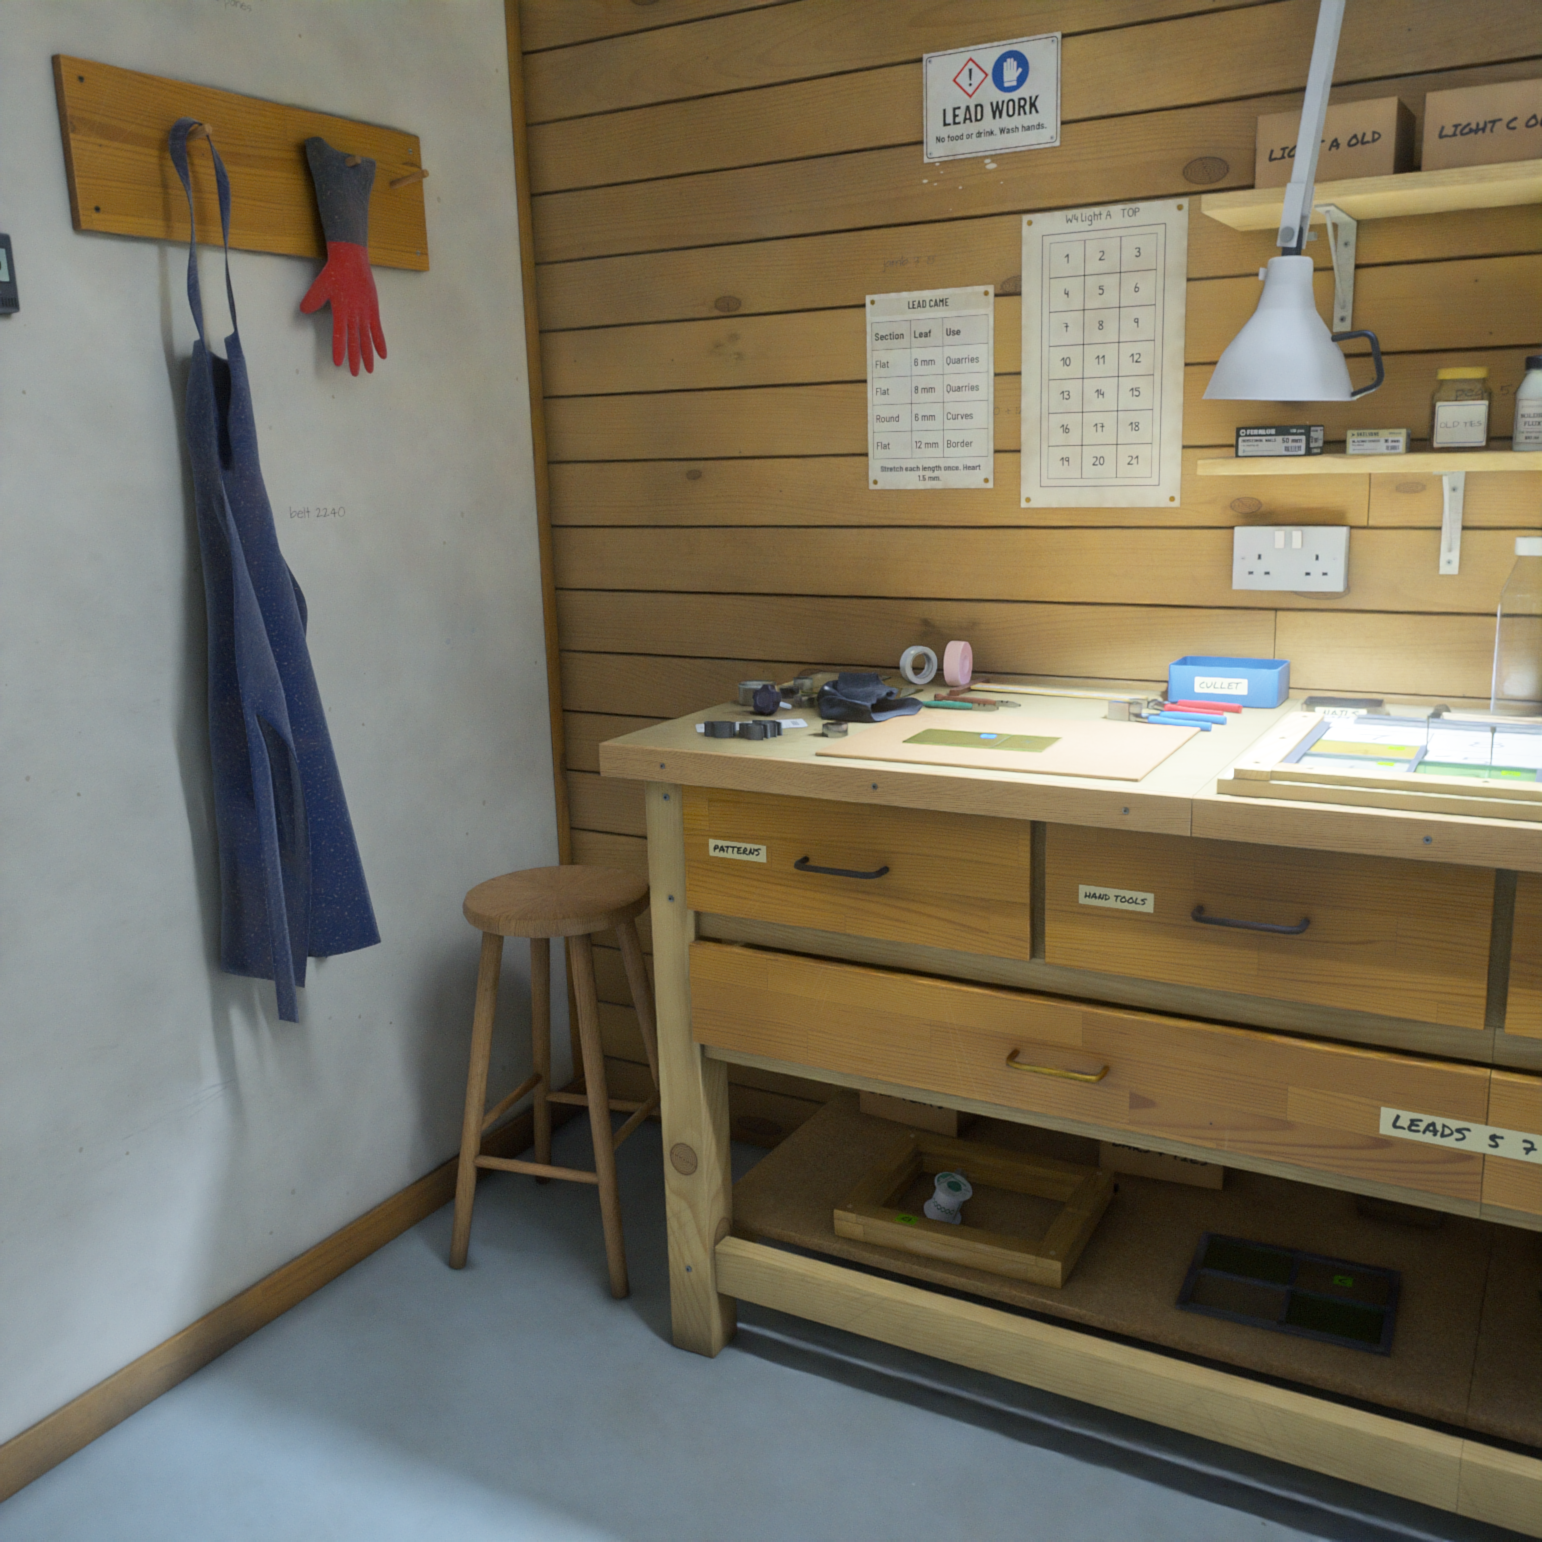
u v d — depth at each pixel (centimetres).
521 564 259.8
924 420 226.7
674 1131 203.5
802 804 181.4
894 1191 211.8
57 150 177.6
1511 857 139.8
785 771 177.9
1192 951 160.5
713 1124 203.3
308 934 204.0
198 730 202.3
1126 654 218.6
